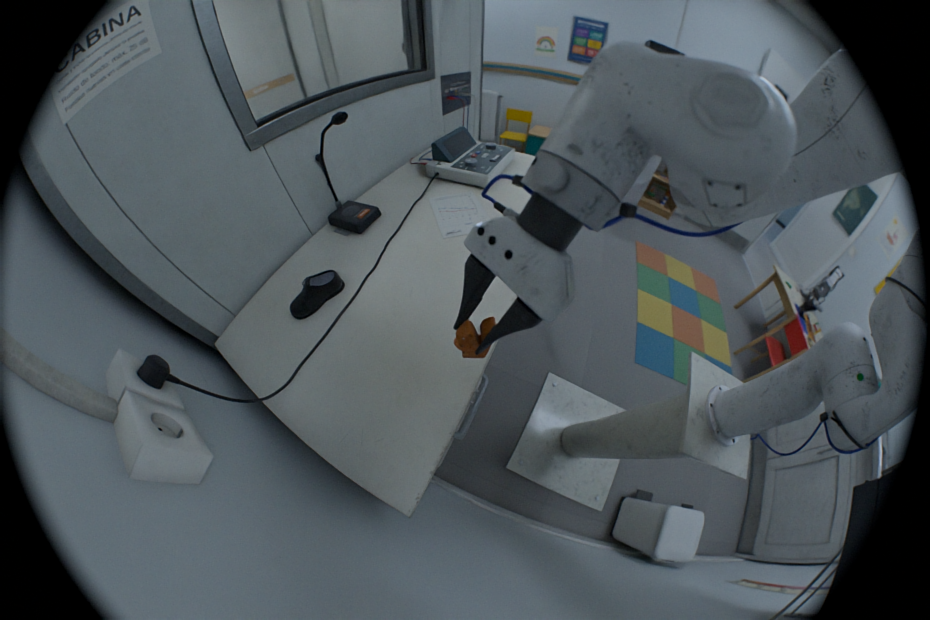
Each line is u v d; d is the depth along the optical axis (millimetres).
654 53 69
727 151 56
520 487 857
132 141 125
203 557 68
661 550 429
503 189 715
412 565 230
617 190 129
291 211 523
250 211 419
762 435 732
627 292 1407
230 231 392
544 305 177
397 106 667
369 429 345
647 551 472
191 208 290
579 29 1160
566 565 389
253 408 428
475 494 847
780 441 561
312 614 85
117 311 191
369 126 616
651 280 1463
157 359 155
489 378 1124
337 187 627
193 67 149
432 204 665
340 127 530
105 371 103
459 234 588
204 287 373
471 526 493
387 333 439
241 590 67
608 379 1101
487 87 1987
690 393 329
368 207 611
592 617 172
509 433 984
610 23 997
